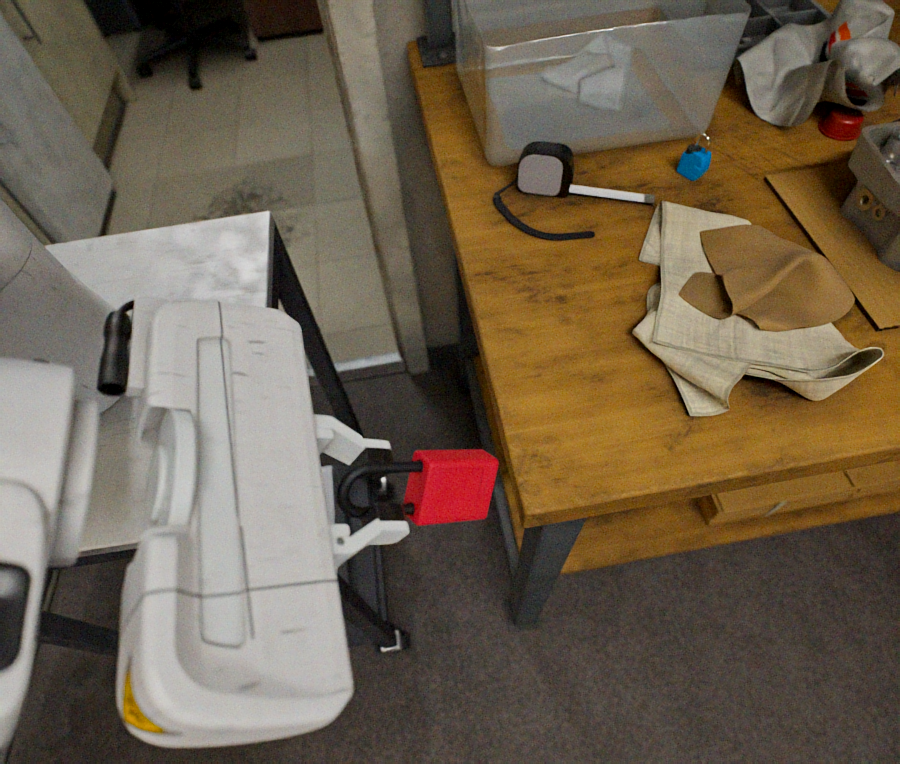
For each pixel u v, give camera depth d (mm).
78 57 2036
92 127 2054
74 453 188
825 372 476
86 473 188
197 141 2270
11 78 1590
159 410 242
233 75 2533
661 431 458
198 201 2062
